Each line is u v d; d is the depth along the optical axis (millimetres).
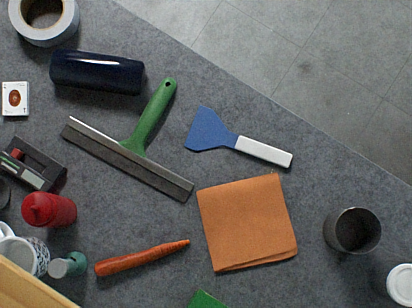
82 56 1107
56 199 990
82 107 1156
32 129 1152
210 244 1121
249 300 1115
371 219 1058
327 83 2085
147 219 1132
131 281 1120
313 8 2115
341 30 2105
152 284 1119
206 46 2102
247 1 2119
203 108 1150
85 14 1176
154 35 1171
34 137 1150
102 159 1145
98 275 1101
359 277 1118
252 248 1116
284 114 1152
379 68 2090
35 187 1116
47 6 1178
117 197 1137
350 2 2116
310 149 1144
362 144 2061
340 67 2091
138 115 1154
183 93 1158
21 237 1047
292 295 1115
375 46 2098
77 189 1139
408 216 1130
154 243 1127
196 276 1120
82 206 1135
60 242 1128
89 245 1127
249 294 1116
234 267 1114
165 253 1107
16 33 1173
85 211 1134
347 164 1141
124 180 1140
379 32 2104
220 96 1157
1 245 1065
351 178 1138
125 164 1136
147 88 1159
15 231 1131
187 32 2108
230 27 2109
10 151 1137
